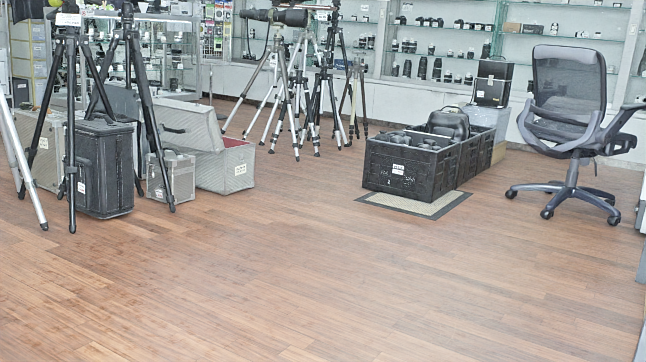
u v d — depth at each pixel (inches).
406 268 85.80
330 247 91.85
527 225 110.35
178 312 67.88
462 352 63.76
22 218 94.04
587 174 159.49
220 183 114.48
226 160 112.52
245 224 99.40
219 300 71.62
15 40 186.51
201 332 63.91
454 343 65.55
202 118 105.47
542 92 119.48
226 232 94.95
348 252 90.34
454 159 127.80
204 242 89.96
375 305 73.41
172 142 115.72
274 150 159.69
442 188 124.28
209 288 74.62
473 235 102.45
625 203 131.81
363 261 87.23
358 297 75.28
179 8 181.28
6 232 87.65
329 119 221.67
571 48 106.93
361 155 161.64
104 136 91.13
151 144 116.87
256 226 98.83
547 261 92.60
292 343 63.12
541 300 78.21
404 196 121.86
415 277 82.83
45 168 107.78
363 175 126.25
